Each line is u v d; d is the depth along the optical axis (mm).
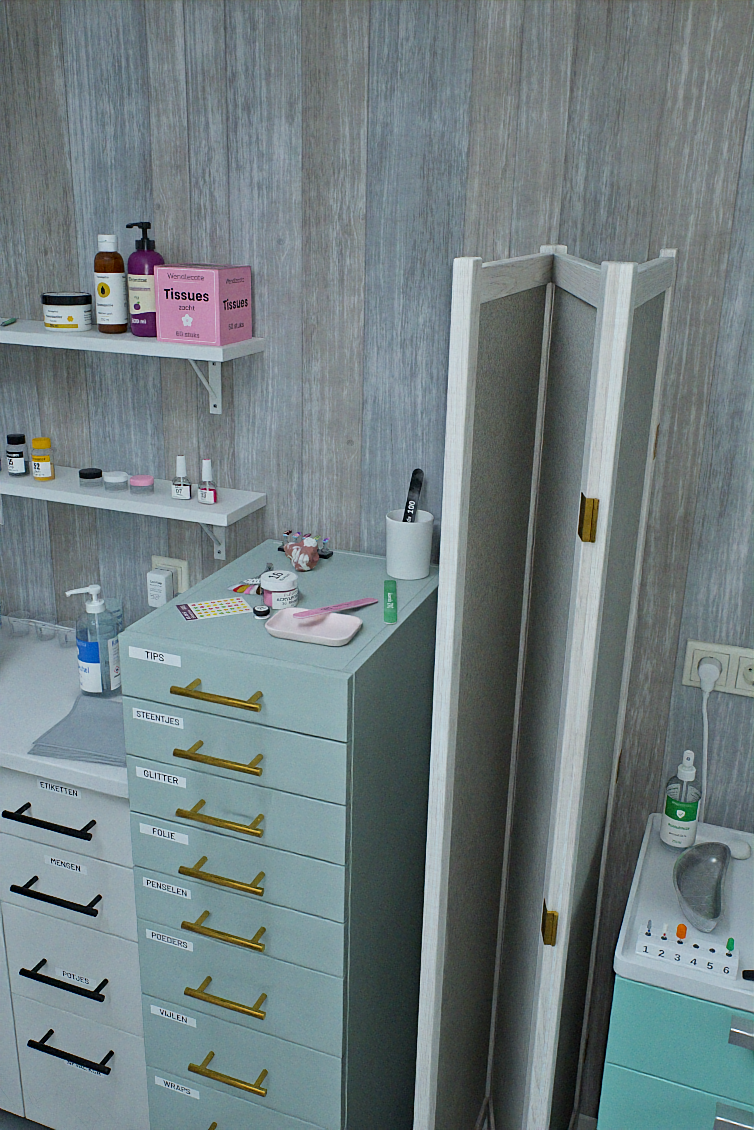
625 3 1445
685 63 1441
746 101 1428
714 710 1709
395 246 1668
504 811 1727
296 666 1395
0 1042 1934
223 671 1432
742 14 1399
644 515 1548
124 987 1763
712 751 1732
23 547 2143
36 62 1800
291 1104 1643
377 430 1776
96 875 1705
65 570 2121
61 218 1875
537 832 1481
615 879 1873
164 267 1683
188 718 1481
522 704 1681
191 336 1704
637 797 1808
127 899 1695
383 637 1490
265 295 1776
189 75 1707
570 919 1364
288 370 1803
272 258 1751
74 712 1774
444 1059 1555
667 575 1669
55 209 1874
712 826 1657
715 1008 1333
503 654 1541
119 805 1637
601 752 1508
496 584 1432
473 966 1665
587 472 1140
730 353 1534
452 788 1325
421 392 1727
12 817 1672
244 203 1739
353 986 1572
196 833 1542
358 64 1603
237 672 1424
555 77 1507
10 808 1731
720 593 1647
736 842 1613
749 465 1572
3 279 1961
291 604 1583
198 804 1504
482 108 1556
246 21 1645
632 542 1500
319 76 1630
